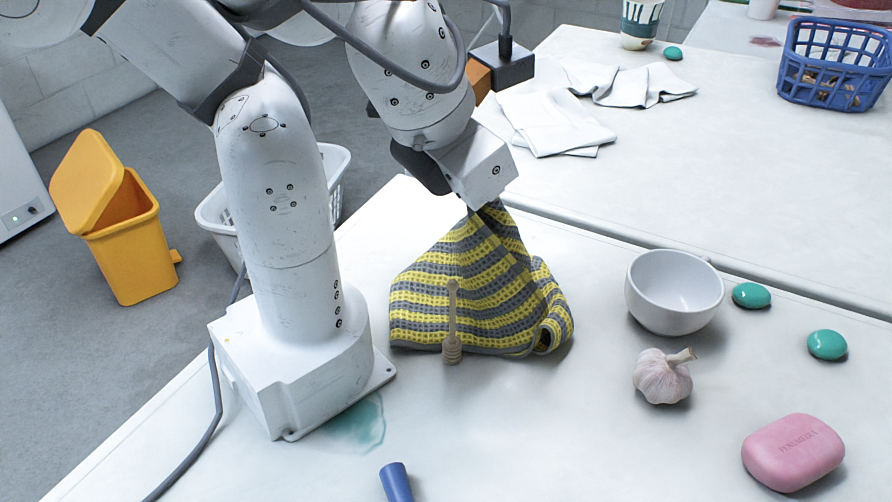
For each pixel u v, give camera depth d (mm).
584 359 649
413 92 448
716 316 694
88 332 1998
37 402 1790
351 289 626
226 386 629
